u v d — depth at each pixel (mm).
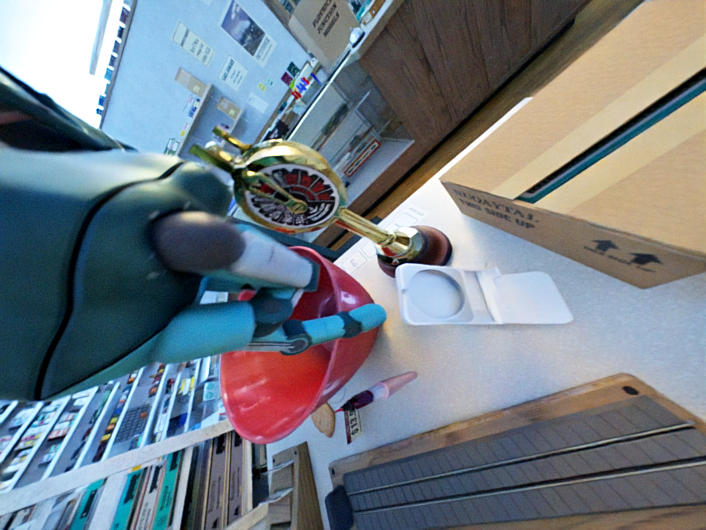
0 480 1317
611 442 130
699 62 114
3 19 1384
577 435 137
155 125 2049
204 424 1384
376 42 902
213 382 2151
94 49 2157
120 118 1927
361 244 403
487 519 148
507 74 1218
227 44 1808
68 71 2025
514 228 204
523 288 196
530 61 1261
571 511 127
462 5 908
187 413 1900
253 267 52
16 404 1532
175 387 2043
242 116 2236
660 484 113
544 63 1207
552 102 162
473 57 1088
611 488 121
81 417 1700
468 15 942
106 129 1951
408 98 1133
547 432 146
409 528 175
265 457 707
